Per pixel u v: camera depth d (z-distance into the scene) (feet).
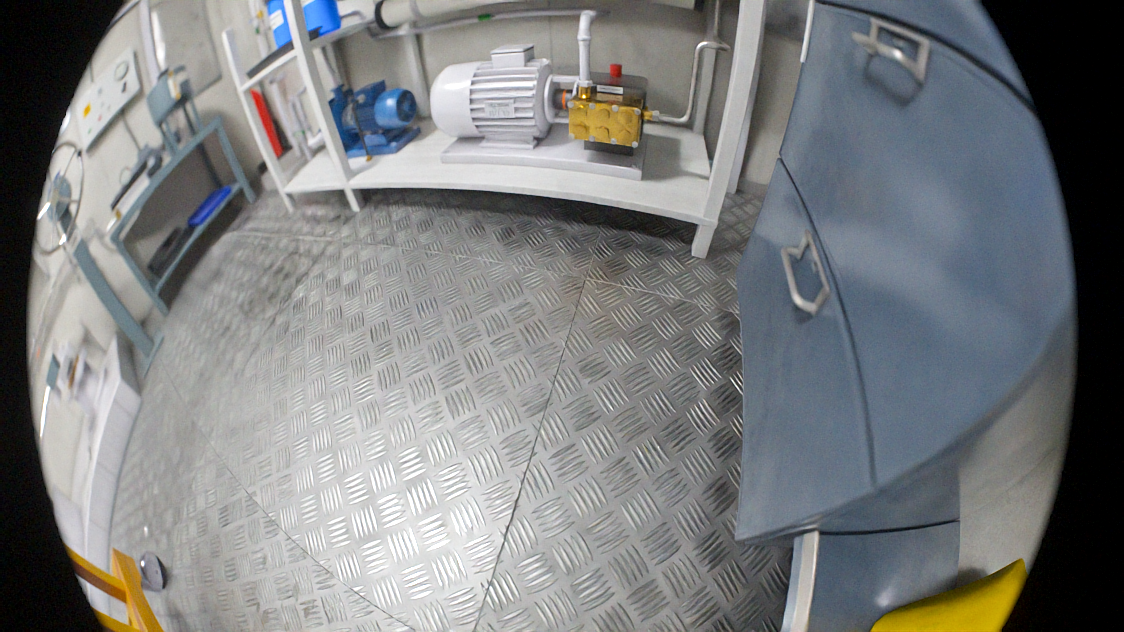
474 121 2.600
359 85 3.807
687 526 1.457
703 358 2.010
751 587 1.211
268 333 2.336
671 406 1.846
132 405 1.662
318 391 1.992
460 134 2.789
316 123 4.479
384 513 1.546
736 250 2.582
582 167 2.592
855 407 0.662
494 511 1.568
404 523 1.520
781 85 2.344
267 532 1.384
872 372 0.610
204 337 2.392
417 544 1.458
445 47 3.236
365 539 1.452
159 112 1.556
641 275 2.439
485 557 1.431
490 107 2.423
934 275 0.379
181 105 2.092
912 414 0.418
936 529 0.617
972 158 0.181
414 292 2.463
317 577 1.282
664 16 2.409
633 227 2.769
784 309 1.279
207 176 3.852
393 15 2.234
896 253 0.532
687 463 1.648
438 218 3.008
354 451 1.750
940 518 0.566
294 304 2.513
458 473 1.686
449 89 2.403
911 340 0.460
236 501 1.463
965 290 0.271
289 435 1.793
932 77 0.224
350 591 1.268
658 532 1.458
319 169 3.419
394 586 1.316
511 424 1.841
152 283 2.660
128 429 1.529
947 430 0.288
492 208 3.029
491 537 1.490
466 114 2.520
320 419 1.869
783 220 1.360
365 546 1.429
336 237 3.035
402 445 1.778
